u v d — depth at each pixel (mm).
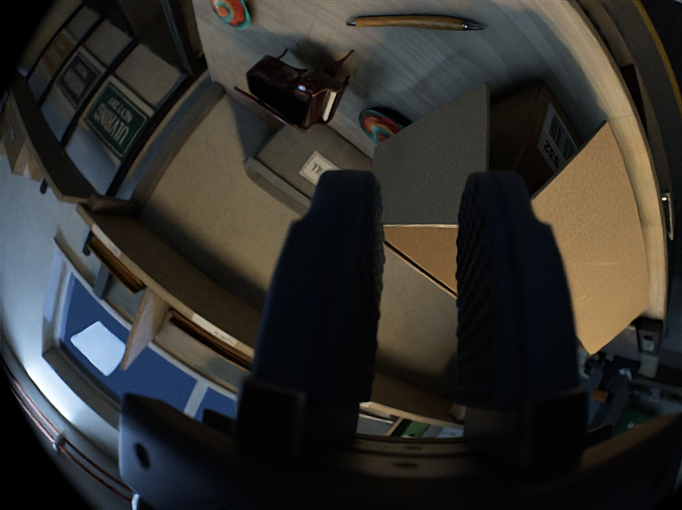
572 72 146
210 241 624
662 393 693
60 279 436
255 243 672
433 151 202
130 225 435
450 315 908
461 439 53
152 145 543
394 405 541
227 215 642
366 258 54
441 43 204
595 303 173
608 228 134
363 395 50
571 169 116
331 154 484
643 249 144
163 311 503
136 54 473
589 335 199
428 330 875
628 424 751
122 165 476
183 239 594
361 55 273
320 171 474
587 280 158
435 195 193
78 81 351
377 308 67
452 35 189
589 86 145
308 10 232
